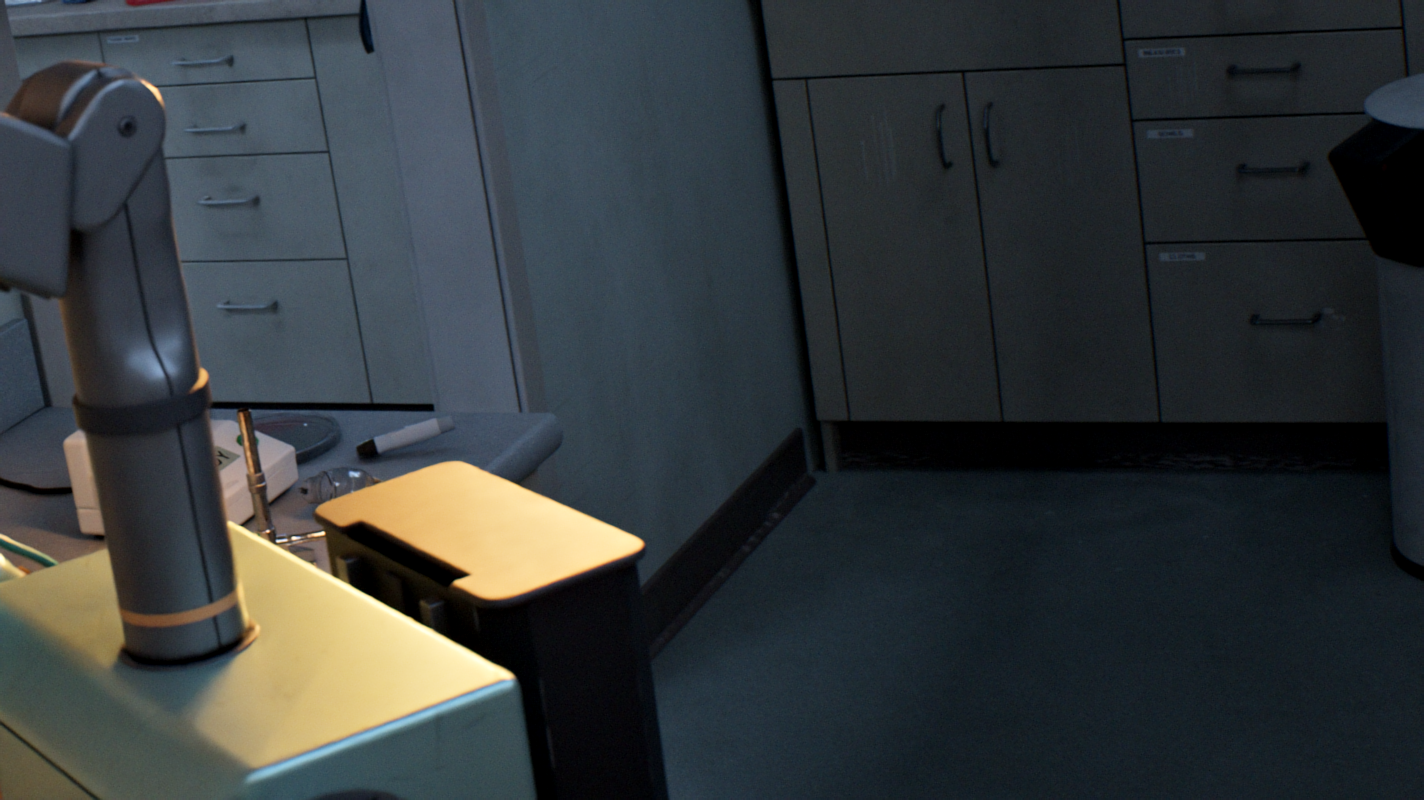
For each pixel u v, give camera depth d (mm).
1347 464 4712
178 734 1420
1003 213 4856
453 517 1591
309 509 2847
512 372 4264
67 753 1490
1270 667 4107
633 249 4604
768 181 5056
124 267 1453
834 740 4196
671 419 4712
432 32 4168
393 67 4217
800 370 5163
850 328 5065
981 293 4919
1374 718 3887
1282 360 4668
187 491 1473
